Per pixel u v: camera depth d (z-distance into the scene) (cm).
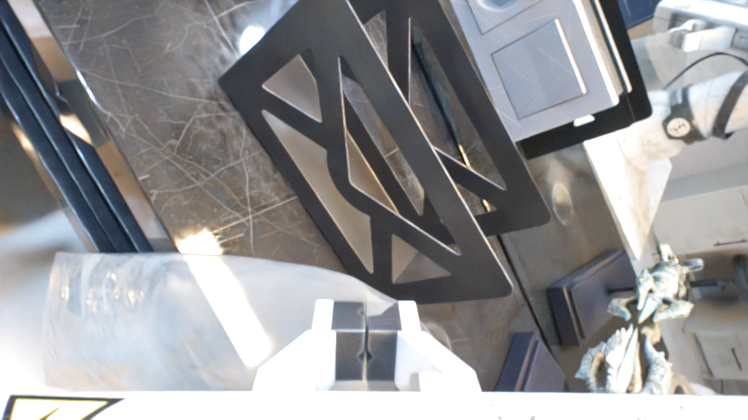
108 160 24.9
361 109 35.8
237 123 28.3
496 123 27.1
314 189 30.9
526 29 33.3
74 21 23.4
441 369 11.2
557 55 32.5
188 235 24.8
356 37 20.8
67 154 58.7
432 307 36.4
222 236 26.1
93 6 24.1
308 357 11.6
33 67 58.2
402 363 12.8
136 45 25.2
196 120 26.5
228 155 27.4
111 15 24.6
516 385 38.4
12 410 8.6
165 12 26.7
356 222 32.7
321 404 9.1
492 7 34.7
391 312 13.5
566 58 32.2
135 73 24.8
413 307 13.8
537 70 34.0
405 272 35.3
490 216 31.1
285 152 28.1
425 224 34.9
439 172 22.4
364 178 34.2
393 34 27.6
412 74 41.1
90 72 23.3
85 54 23.4
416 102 40.6
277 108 26.3
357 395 9.4
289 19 22.3
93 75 23.4
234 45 29.3
